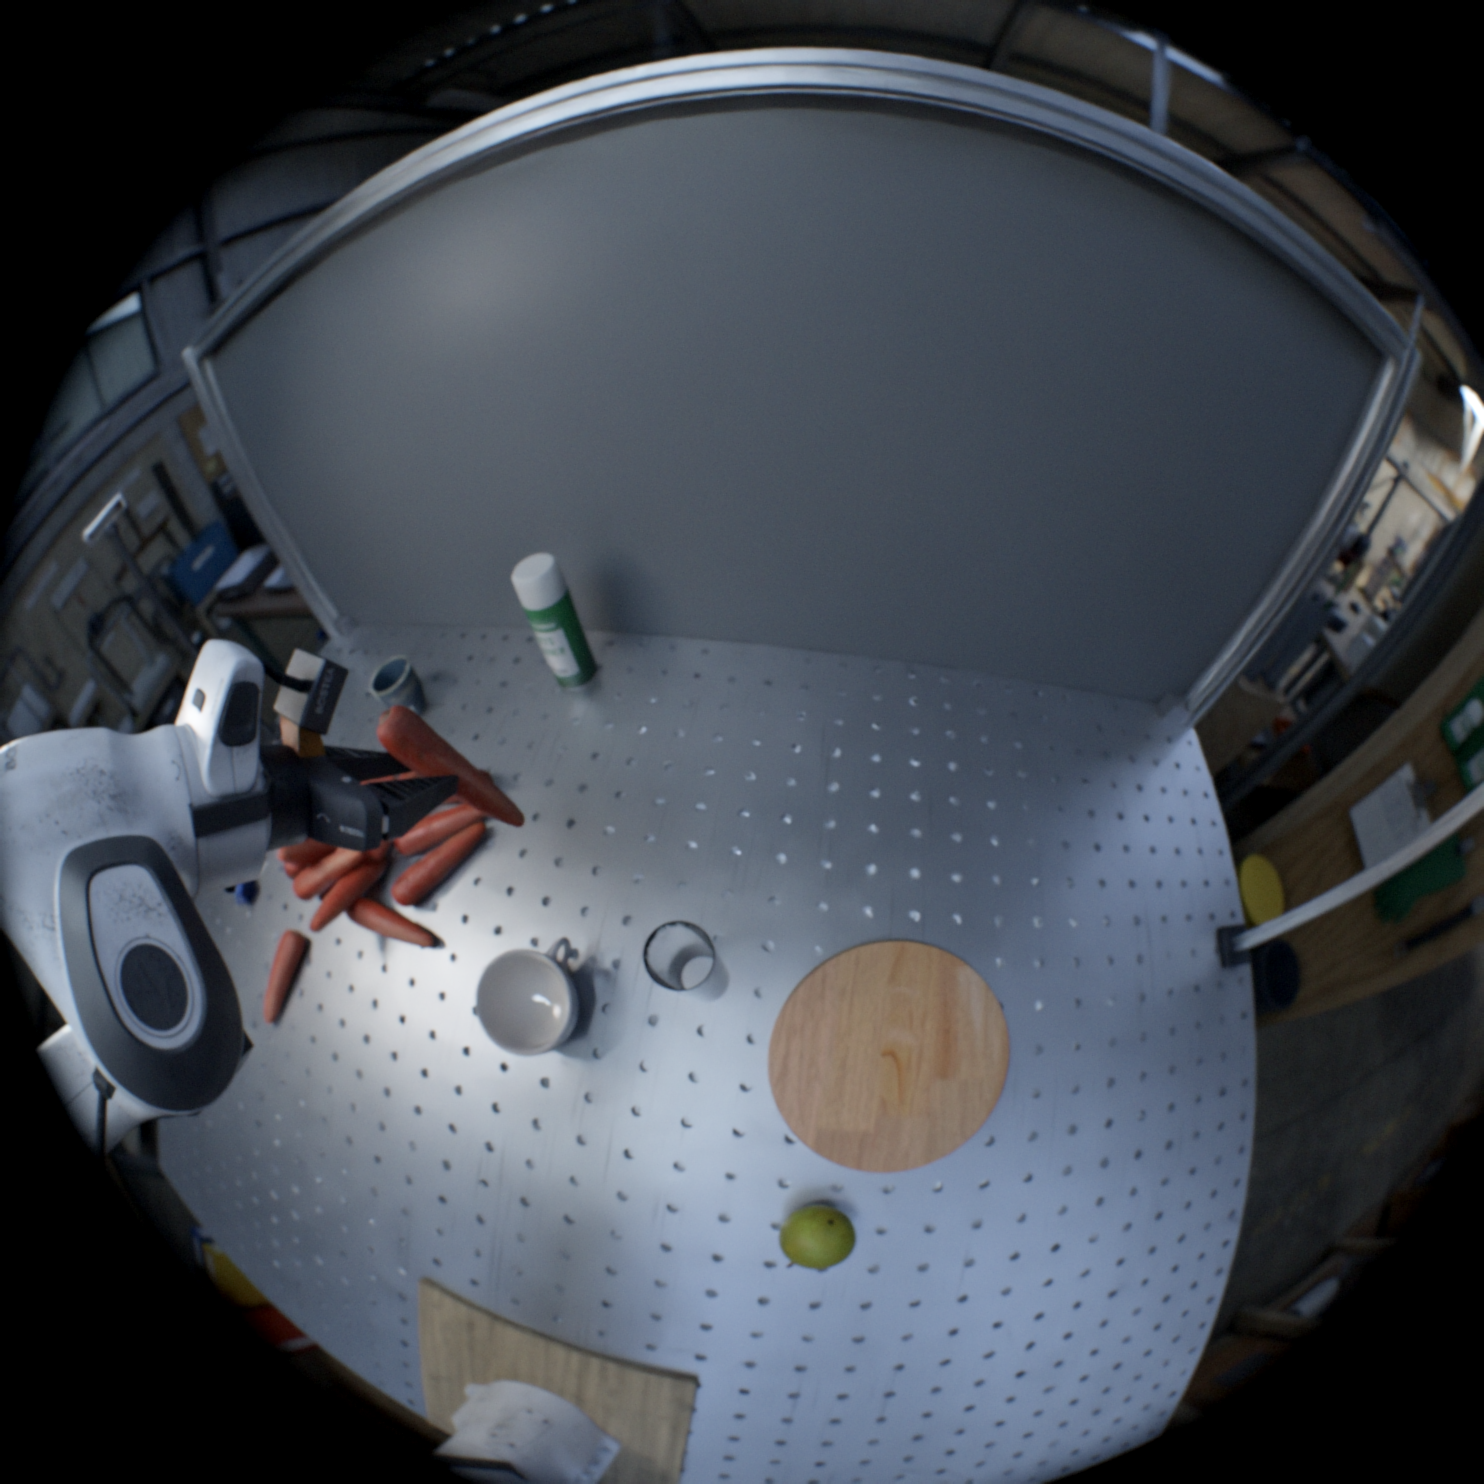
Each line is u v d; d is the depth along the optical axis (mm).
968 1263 276
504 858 526
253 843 143
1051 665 664
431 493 529
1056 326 298
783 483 505
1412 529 3010
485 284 299
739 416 442
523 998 422
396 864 508
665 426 457
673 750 619
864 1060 400
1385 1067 635
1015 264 259
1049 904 502
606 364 395
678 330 364
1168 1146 312
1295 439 270
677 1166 354
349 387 368
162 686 1605
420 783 281
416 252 242
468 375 390
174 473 1352
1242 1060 348
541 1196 308
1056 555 514
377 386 377
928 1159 337
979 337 331
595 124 164
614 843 545
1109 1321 173
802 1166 351
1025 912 499
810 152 202
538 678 688
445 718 644
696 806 579
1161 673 625
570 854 534
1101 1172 311
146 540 1271
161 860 78
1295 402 236
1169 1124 326
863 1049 406
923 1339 213
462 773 339
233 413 329
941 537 531
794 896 515
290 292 213
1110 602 548
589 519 568
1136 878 513
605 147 189
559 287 316
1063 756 620
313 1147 264
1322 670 1460
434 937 461
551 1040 360
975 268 274
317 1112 296
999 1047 399
